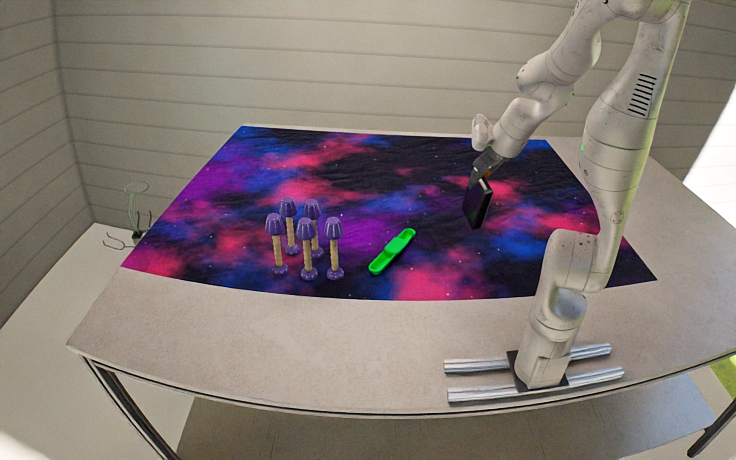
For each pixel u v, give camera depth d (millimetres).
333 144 1606
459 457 937
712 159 2309
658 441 939
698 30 2030
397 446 959
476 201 894
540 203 1310
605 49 1991
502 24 1891
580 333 770
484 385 638
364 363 663
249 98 1841
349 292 847
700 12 2000
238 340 654
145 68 1724
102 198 1885
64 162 1680
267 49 1787
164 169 1886
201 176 1221
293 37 1788
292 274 873
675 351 697
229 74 1795
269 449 859
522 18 1894
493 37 1904
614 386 633
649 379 648
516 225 1177
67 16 1572
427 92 1943
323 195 1233
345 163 1461
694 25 2018
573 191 1402
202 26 1712
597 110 486
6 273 1068
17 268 1158
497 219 1203
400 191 1314
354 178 1363
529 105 755
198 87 1791
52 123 1587
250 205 1117
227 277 816
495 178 1461
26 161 1355
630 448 932
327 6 1769
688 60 2075
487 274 956
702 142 2255
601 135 472
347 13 1789
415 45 1870
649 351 706
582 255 539
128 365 506
